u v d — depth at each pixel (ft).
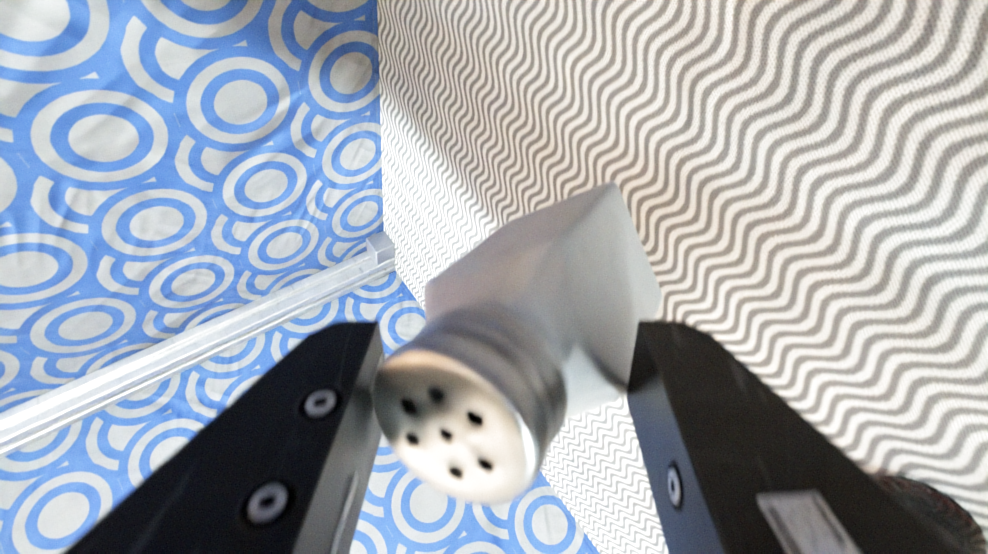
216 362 2.558
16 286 1.767
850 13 0.722
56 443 2.244
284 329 2.716
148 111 1.595
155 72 1.522
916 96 0.704
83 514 2.124
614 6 1.026
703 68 0.933
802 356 1.035
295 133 2.001
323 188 2.327
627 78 1.078
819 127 0.820
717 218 1.052
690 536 0.275
